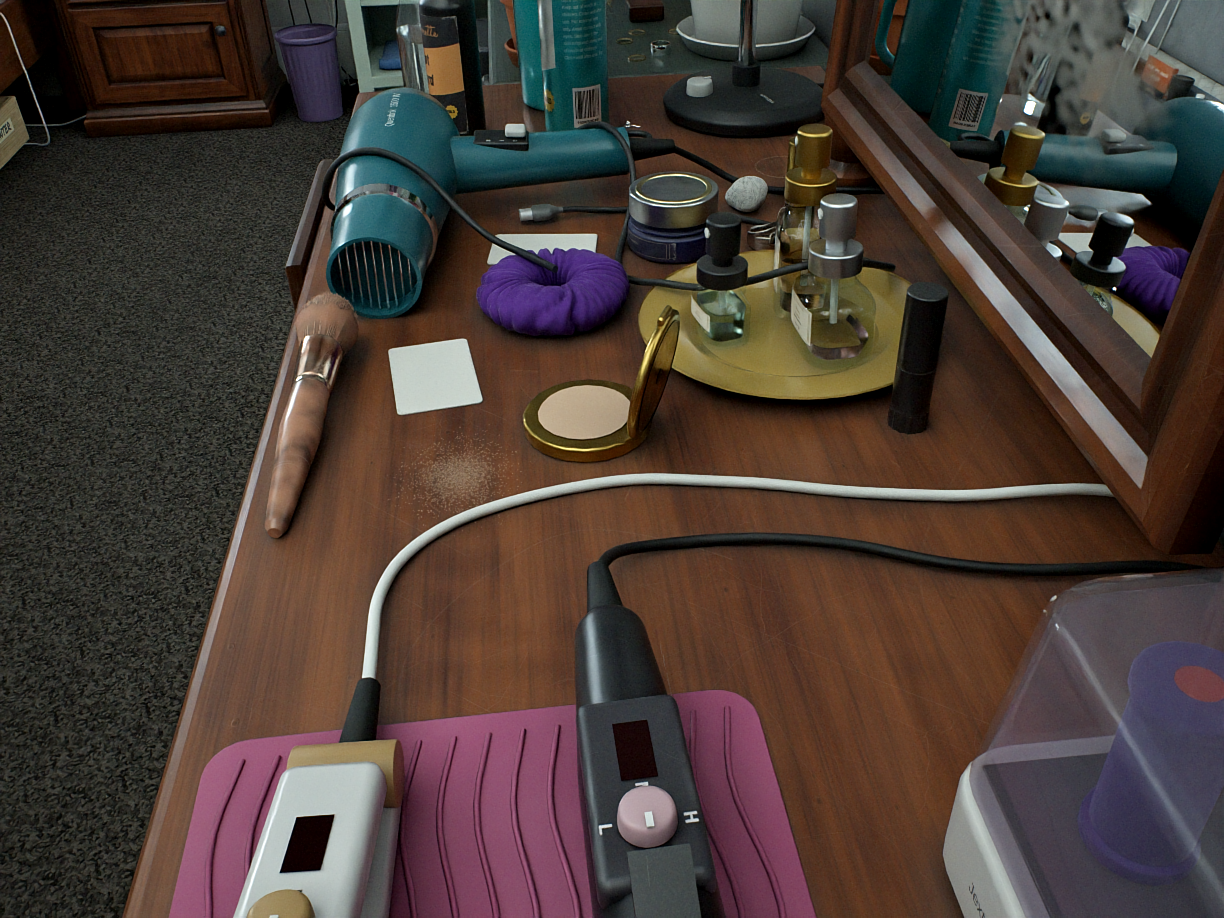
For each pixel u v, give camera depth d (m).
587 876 0.349
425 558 0.479
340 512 0.506
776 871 0.349
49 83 3.455
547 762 0.386
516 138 0.743
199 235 2.590
